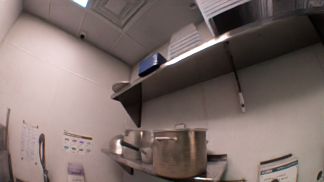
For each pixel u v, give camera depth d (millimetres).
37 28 632
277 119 433
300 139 251
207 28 1032
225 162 542
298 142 259
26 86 555
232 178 534
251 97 609
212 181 321
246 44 482
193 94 964
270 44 418
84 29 1124
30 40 565
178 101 1058
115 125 1482
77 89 1138
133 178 1179
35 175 406
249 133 560
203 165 410
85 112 1174
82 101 1169
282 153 338
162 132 469
